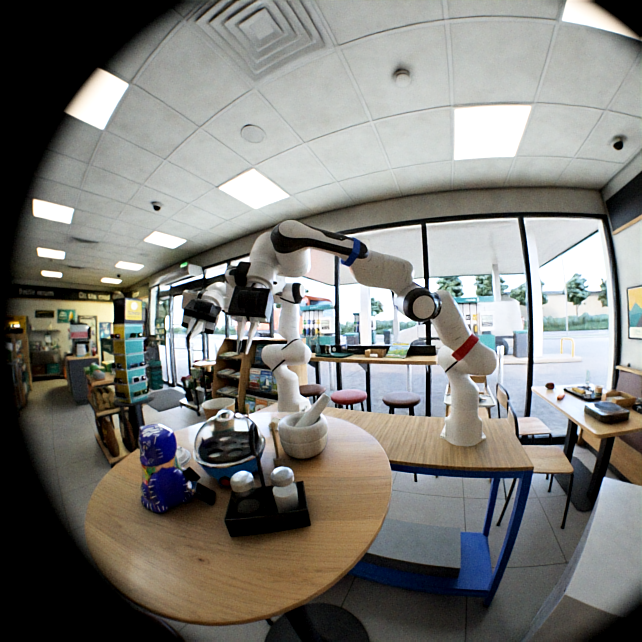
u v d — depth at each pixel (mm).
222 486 303
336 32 607
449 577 664
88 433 1354
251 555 181
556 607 176
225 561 161
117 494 185
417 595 663
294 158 1596
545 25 417
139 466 279
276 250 499
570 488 905
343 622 509
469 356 707
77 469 798
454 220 2200
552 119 1036
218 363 2767
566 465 997
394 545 820
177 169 1348
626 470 1004
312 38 619
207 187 1731
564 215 1836
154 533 156
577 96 777
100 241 1983
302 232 488
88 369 1279
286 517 238
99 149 722
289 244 477
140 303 1213
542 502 1153
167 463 231
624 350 1597
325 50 702
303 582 158
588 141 1119
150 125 808
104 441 1197
